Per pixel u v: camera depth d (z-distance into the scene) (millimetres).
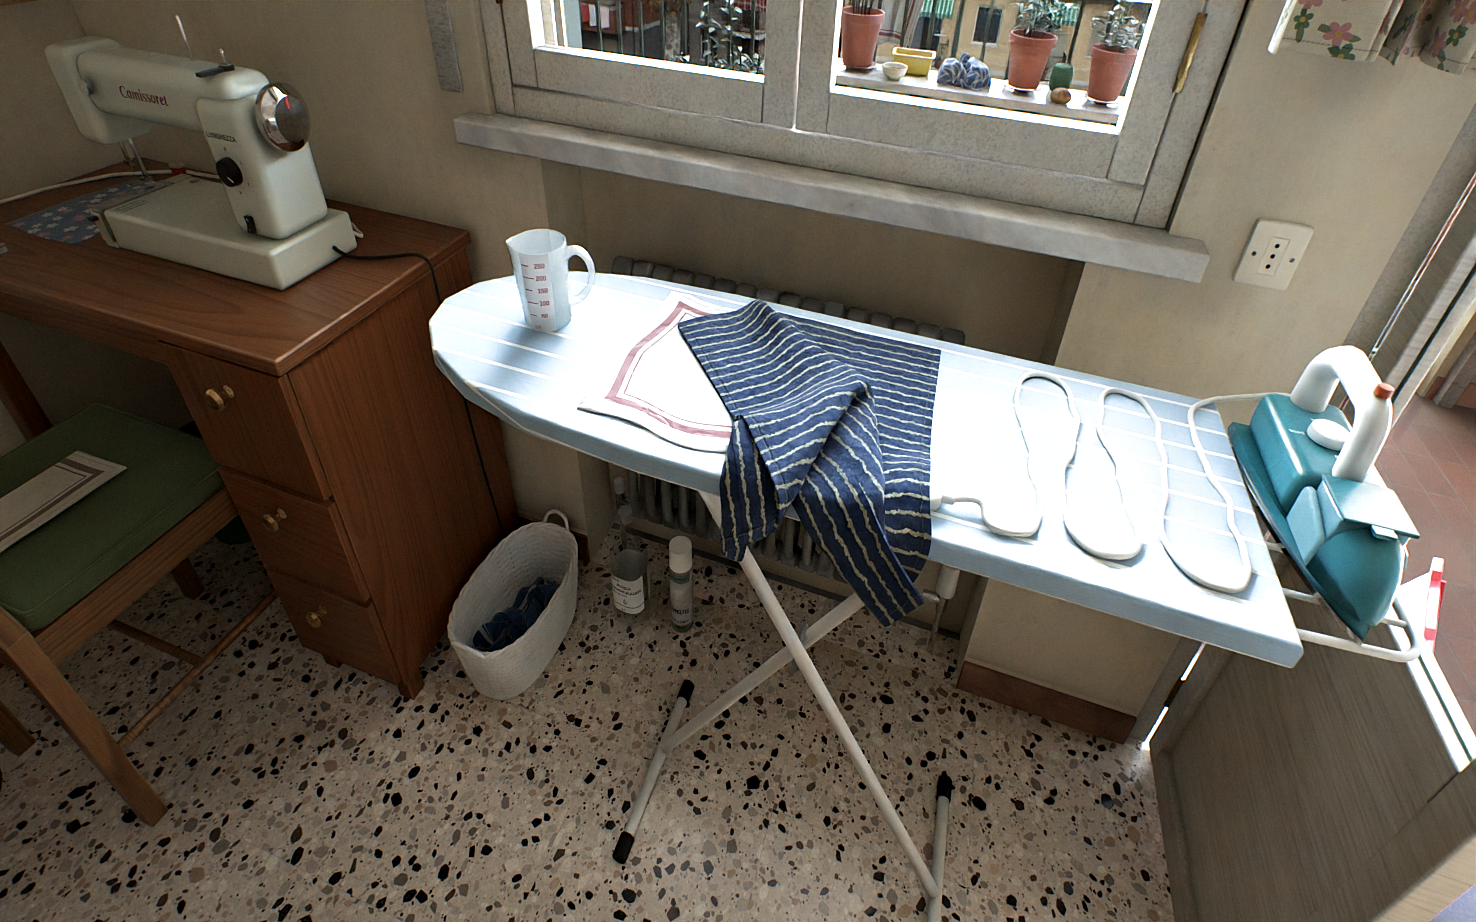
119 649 1577
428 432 1393
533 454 1695
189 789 1360
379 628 1364
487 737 1464
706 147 1176
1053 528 691
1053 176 1023
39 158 1461
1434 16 751
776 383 842
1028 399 853
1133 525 693
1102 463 769
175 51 1439
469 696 1531
